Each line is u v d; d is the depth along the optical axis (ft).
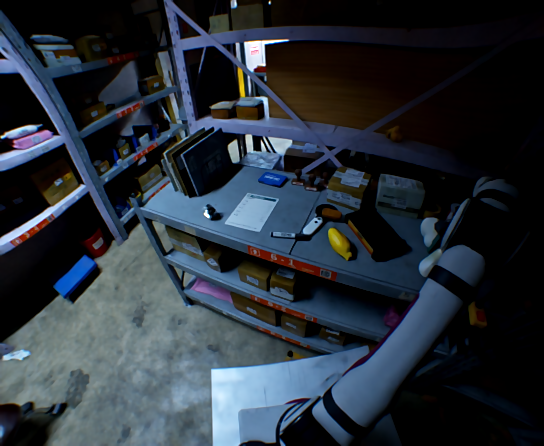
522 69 2.162
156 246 4.225
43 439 3.518
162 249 4.320
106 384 4.095
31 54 3.874
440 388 3.320
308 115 3.726
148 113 8.744
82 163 5.380
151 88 6.997
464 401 3.502
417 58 2.491
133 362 4.491
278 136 3.753
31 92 5.035
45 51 4.113
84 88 6.090
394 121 3.167
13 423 3.142
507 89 2.284
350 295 3.556
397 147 3.028
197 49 9.805
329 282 3.766
